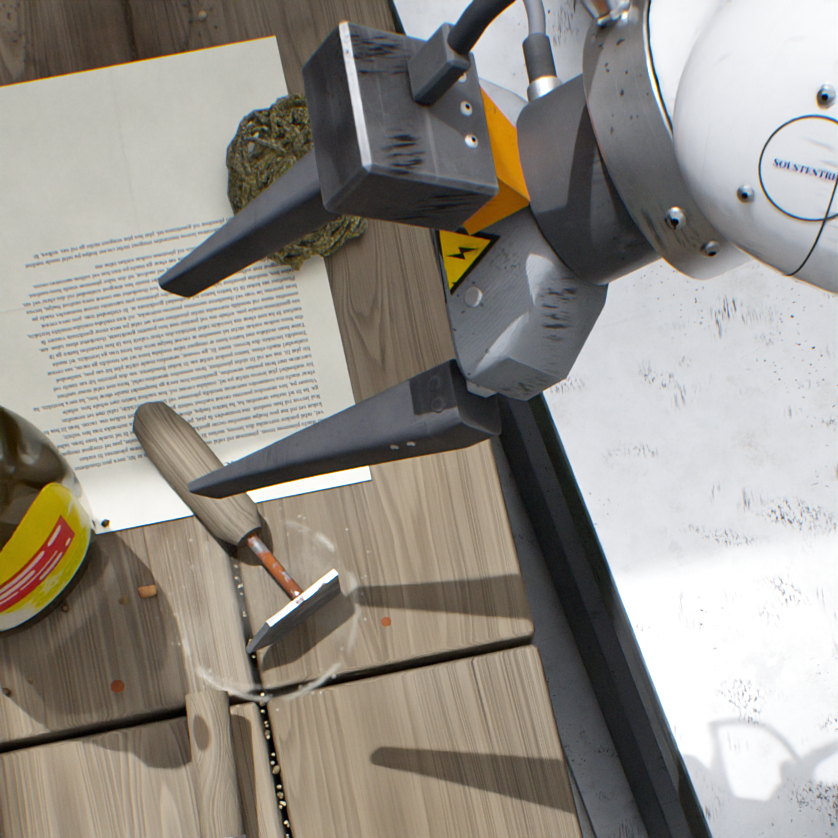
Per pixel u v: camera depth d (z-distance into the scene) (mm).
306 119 747
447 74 396
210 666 730
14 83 789
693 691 889
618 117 413
